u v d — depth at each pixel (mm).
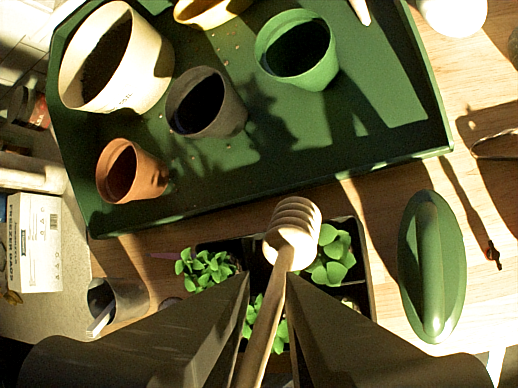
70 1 508
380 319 376
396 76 390
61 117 545
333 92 425
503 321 311
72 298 626
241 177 470
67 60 531
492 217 331
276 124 455
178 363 53
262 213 457
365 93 406
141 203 548
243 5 485
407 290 325
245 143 473
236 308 92
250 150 469
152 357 54
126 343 59
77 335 614
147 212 541
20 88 644
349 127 412
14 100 652
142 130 566
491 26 340
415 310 319
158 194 522
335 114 421
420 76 377
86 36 535
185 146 519
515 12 323
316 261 334
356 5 403
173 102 449
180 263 392
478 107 347
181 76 433
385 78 396
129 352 55
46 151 722
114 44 539
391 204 386
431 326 268
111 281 479
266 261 443
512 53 301
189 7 518
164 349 59
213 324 71
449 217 316
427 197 329
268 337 96
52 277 625
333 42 353
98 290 510
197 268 393
